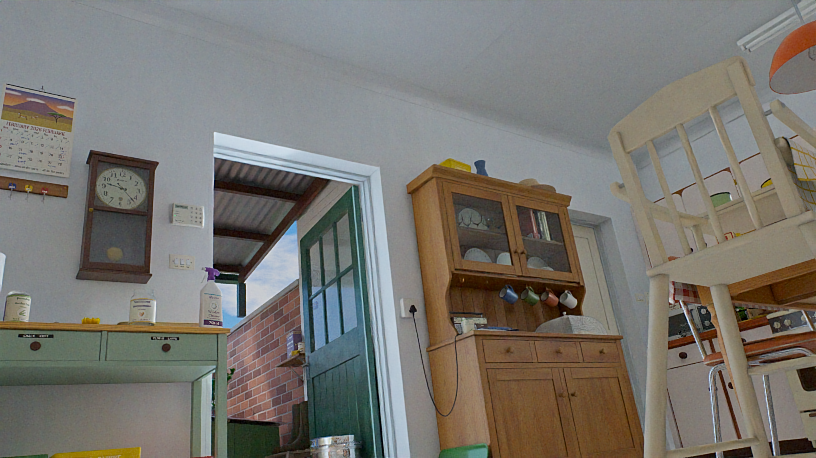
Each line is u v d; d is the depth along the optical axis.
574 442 3.323
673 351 4.641
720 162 5.105
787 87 2.553
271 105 3.536
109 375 2.323
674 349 4.636
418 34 3.723
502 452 3.006
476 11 3.593
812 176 1.199
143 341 2.267
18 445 2.262
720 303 1.541
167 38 3.296
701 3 3.763
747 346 1.893
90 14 3.084
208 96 3.310
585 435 3.401
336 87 3.893
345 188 4.610
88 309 2.571
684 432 4.491
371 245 3.777
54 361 2.079
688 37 4.071
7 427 2.263
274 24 3.496
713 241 4.737
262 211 5.390
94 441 2.407
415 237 3.807
